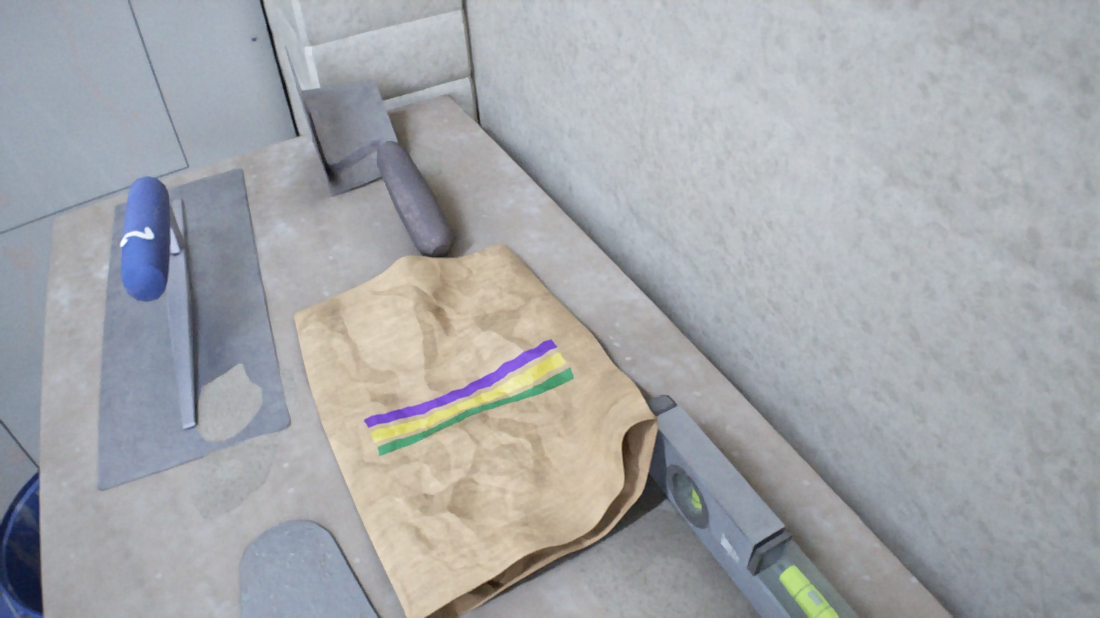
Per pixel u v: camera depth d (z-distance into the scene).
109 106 0.846
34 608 0.841
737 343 0.486
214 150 0.954
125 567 0.342
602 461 0.370
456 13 0.712
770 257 0.420
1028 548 0.308
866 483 0.408
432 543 0.340
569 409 0.414
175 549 0.351
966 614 0.361
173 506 0.371
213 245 0.550
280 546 0.351
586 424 0.399
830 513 0.358
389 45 0.695
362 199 0.590
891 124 0.305
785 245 0.403
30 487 0.959
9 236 0.862
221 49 0.882
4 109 0.776
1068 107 0.228
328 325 0.462
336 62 0.678
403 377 0.437
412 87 0.734
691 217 0.483
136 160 0.904
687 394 0.423
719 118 0.416
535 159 0.696
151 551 0.349
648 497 0.371
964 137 0.273
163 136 0.906
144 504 0.371
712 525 0.332
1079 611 0.287
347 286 0.507
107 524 0.361
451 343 0.457
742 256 0.445
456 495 0.368
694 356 0.445
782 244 0.406
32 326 0.947
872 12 0.291
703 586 0.331
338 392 0.429
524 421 0.401
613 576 0.337
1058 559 0.292
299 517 0.366
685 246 0.503
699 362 0.441
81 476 0.385
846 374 0.393
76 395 0.433
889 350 0.356
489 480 0.374
